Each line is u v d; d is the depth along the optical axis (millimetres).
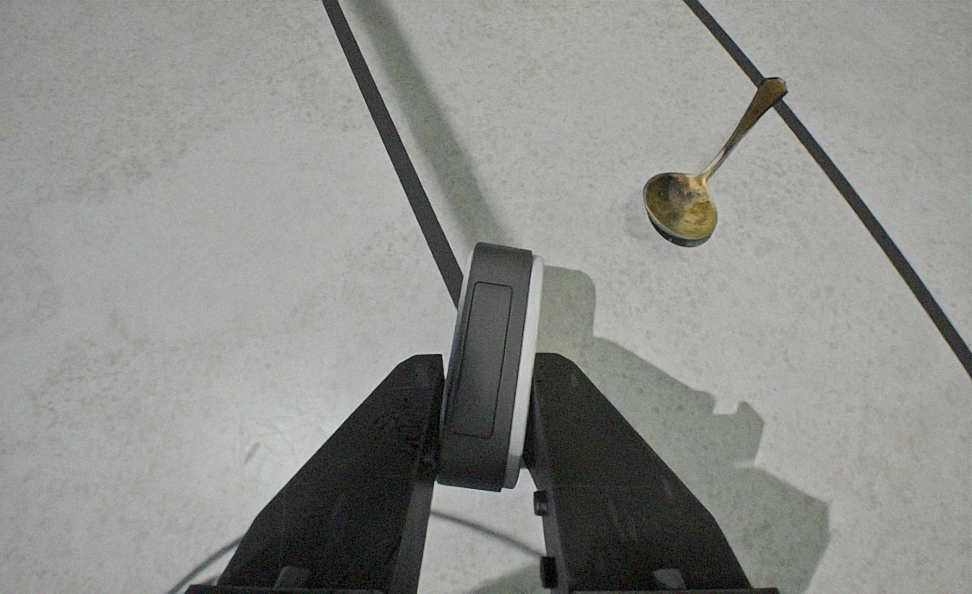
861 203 201
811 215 199
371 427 87
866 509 159
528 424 171
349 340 181
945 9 246
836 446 167
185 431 170
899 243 195
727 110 218
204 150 212
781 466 165
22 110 223
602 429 85
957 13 246
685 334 182
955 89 225
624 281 189
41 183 208
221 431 170
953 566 152
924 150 212
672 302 186
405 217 199
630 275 190
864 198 202
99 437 169
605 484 71
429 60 229
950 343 179
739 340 181
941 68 230
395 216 199
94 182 207
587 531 63
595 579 56
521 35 234
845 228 197
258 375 177
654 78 224
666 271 190
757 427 170
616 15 239
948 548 154
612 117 216
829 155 210
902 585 150
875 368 176
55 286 190
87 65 233
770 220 198
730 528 158
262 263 192
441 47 232
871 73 228
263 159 210
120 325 184
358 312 185
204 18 242
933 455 165
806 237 196
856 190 204
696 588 54
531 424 111
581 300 186
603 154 209
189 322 184
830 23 239
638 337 181
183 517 160
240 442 169
